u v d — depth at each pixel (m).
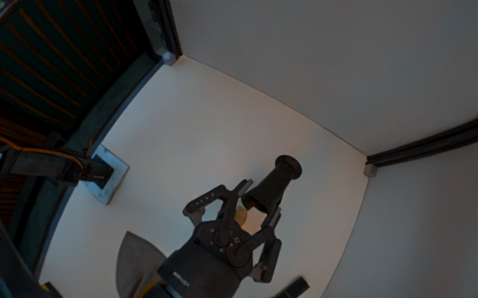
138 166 0.484
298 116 0.579
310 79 0.424
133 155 0.492
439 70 0.184
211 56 0.550
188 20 0.435
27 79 0.598
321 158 0.543
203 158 0.510
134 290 0.365
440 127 0.264
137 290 0.357
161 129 0.523
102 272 0.376
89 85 1.115
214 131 0.537
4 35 0.324
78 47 0.845
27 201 0.897
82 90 1.067
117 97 1.357
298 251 0.454
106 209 0.436
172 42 0.516
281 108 0.581
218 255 0.154
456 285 0.103
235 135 0.539
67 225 0.400
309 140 0.557
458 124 0.218
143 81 0.571
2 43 0.334
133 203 0.452
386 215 0.381
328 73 0.373
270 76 0.500
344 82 0.367
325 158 0.544
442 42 0.146
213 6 0.356
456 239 0.155
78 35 0.791
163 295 0.103
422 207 0.277
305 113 0.568
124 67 1.454
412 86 0.253
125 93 1.374
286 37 0.349
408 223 0.296
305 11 0.269
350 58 0.303
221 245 0.162
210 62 0.584
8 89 0.494
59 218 0.403
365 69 0.302
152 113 0.536
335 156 0.550
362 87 0.345
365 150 0.540
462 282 0.094
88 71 1.037
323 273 0.436
